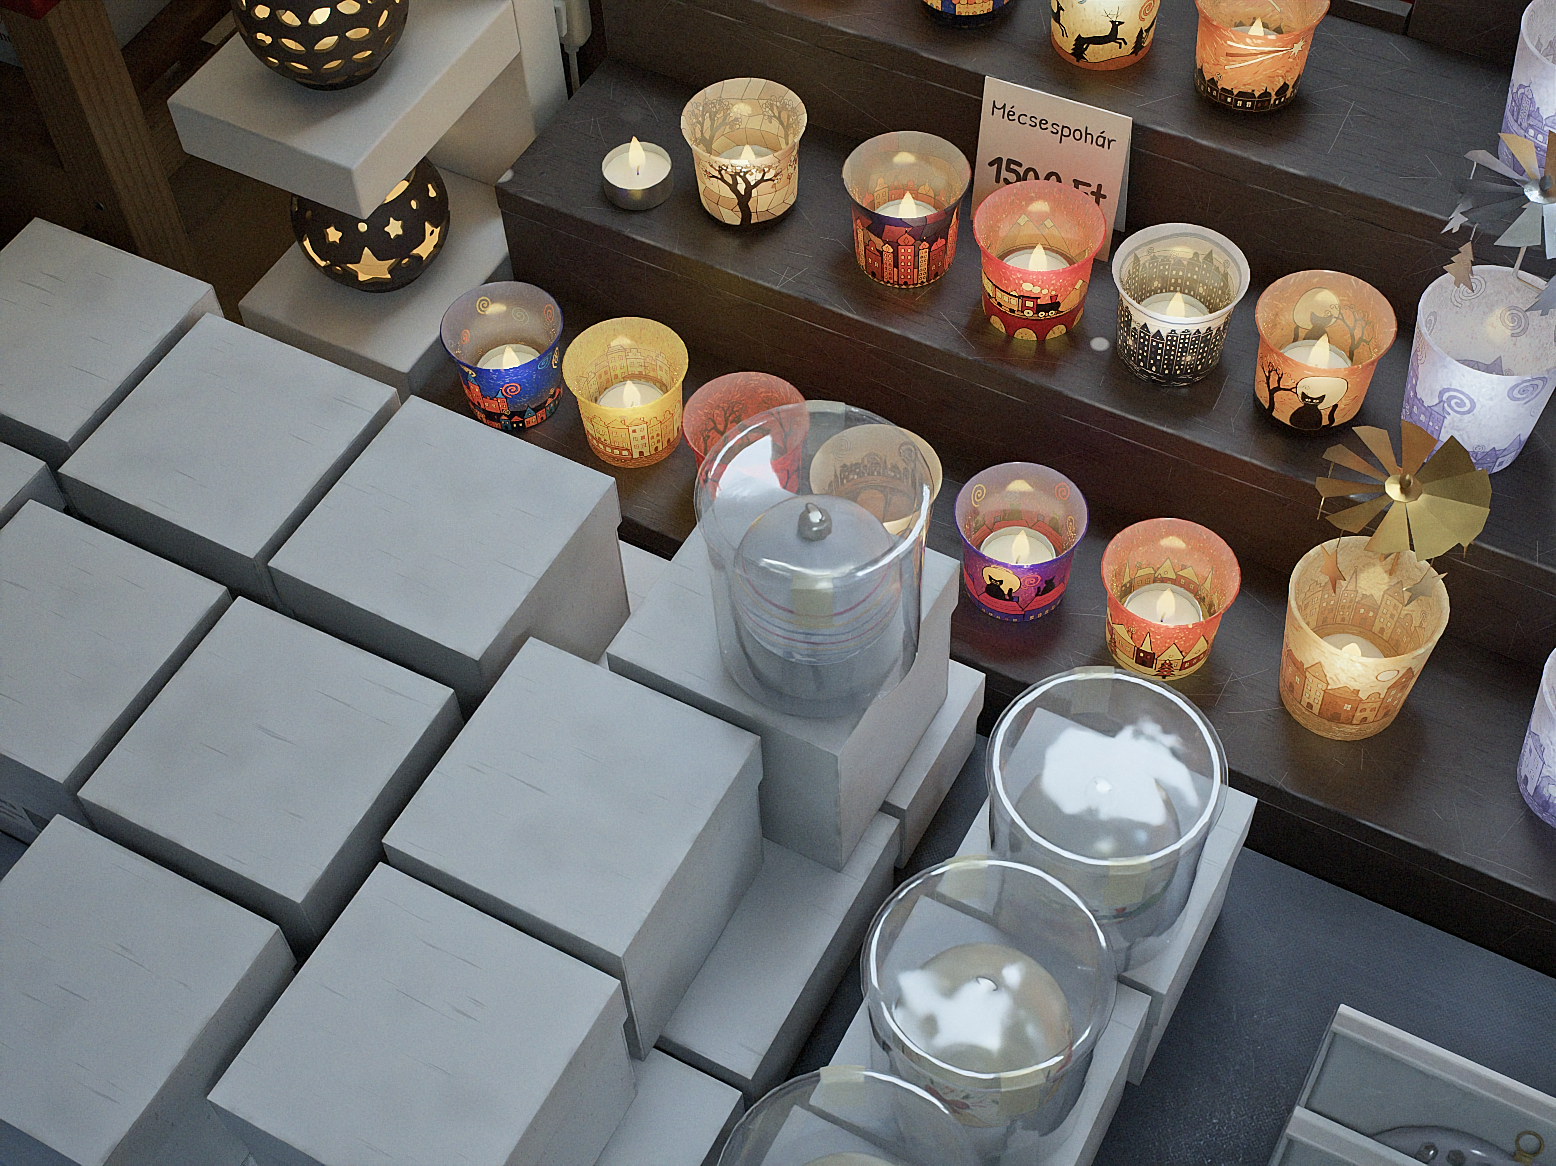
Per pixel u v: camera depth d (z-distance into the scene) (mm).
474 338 1147
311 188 1088
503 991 797
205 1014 797
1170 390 1045
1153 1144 922
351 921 818
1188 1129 925
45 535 939
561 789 849
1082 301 1062
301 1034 790
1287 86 1041
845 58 1123
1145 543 1025
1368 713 981
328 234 1166
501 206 1165
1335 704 978
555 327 1123
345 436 967
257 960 812
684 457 1129
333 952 810
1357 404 1013
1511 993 957
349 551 927
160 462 962
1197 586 1038
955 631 1054
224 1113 780
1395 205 1014
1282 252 1072
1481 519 883
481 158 1253
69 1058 788
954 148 1075
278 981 834
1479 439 977
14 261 1045
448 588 912
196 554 954
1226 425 1030
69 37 1311
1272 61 1021
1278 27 1062
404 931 814
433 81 1095
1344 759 1000
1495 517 990
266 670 890
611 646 890
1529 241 875
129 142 1396
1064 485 1038
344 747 866
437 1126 766
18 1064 788
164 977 807
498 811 844
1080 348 1065
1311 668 967
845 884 935
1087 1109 828
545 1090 773
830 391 1143
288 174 1088
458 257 1231
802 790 897
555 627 953
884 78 1120
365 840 856
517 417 1135
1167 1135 924
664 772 852
